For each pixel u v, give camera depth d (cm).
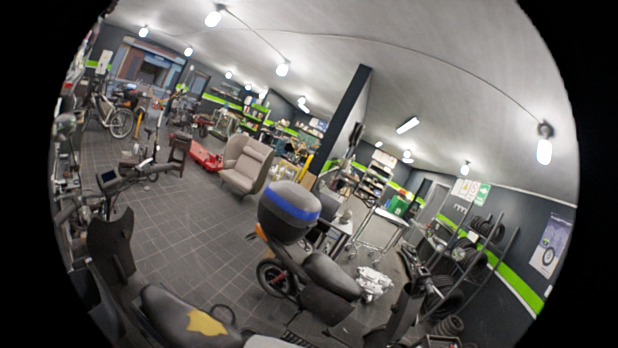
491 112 90.3
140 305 33.3
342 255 279.9
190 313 43.6
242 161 320.0
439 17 51.9
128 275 54.8
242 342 43.1
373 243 382.3
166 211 165.6
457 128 162.4
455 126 161.9
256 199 328.9
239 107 893.7
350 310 98.6
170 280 97.5
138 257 90.6
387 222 620.2
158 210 157.1
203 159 324.4
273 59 259.5
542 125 41.8
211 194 260.5
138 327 32.1
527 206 113.4
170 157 227.3
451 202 344.2
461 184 330.3
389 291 222.5
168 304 40.1
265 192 124.6
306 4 94.0
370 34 104.3
